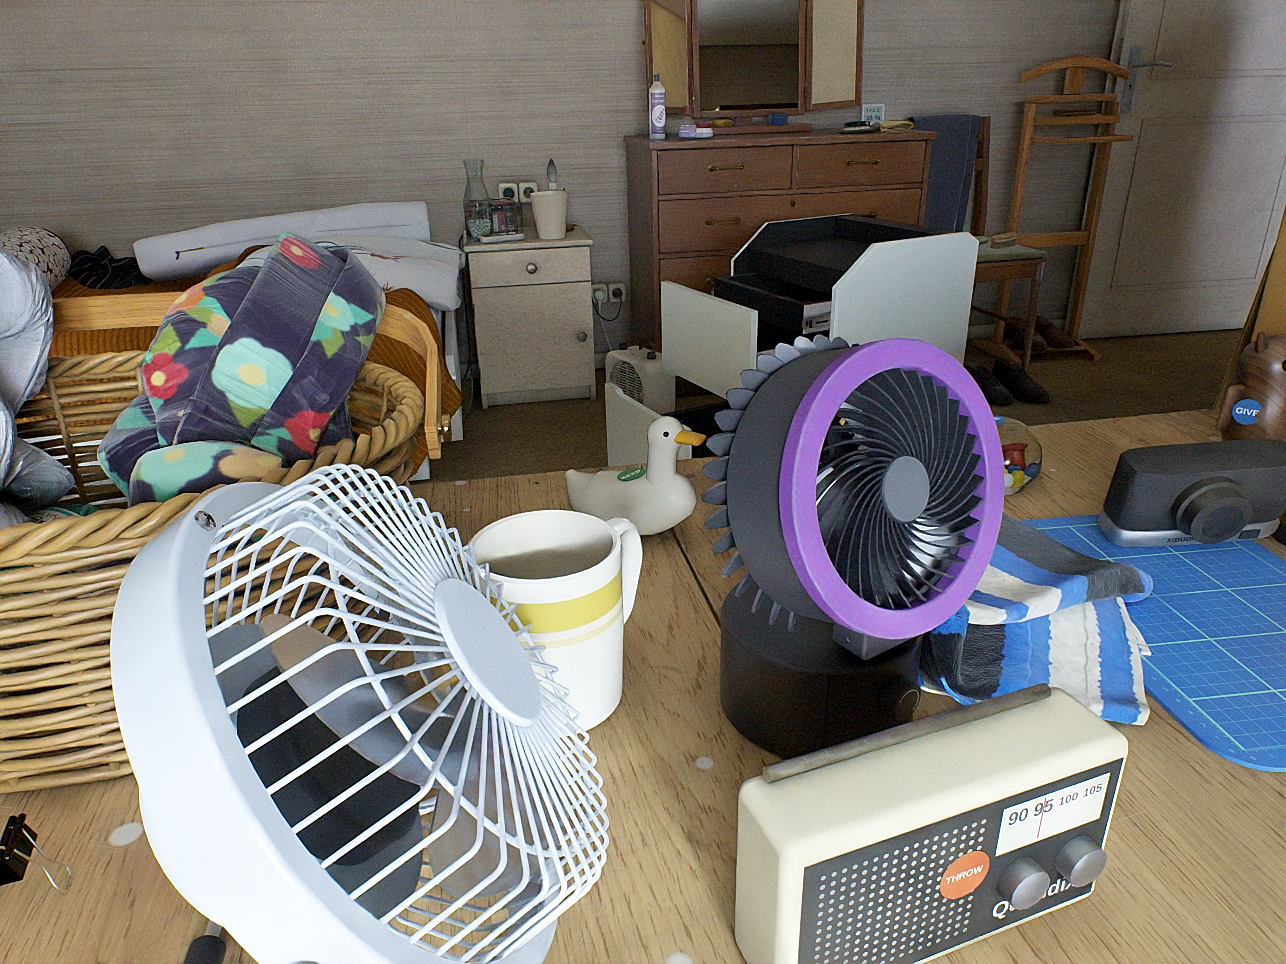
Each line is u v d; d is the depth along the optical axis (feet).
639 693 1.654
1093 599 1.766
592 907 1.227
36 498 1.929
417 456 8.042
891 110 11.084
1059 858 1.137
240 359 1.706
